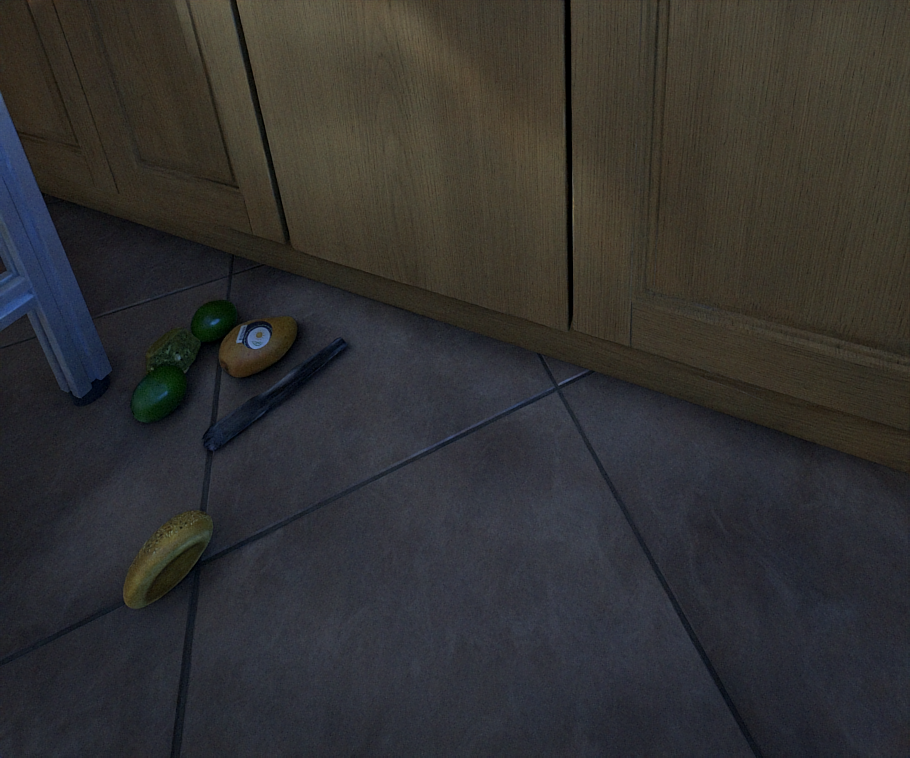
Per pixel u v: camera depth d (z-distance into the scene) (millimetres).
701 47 446
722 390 614
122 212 1039
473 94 557
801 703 410
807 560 490
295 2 613
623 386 659
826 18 402
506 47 523
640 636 449
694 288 527
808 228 461
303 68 644
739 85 444
